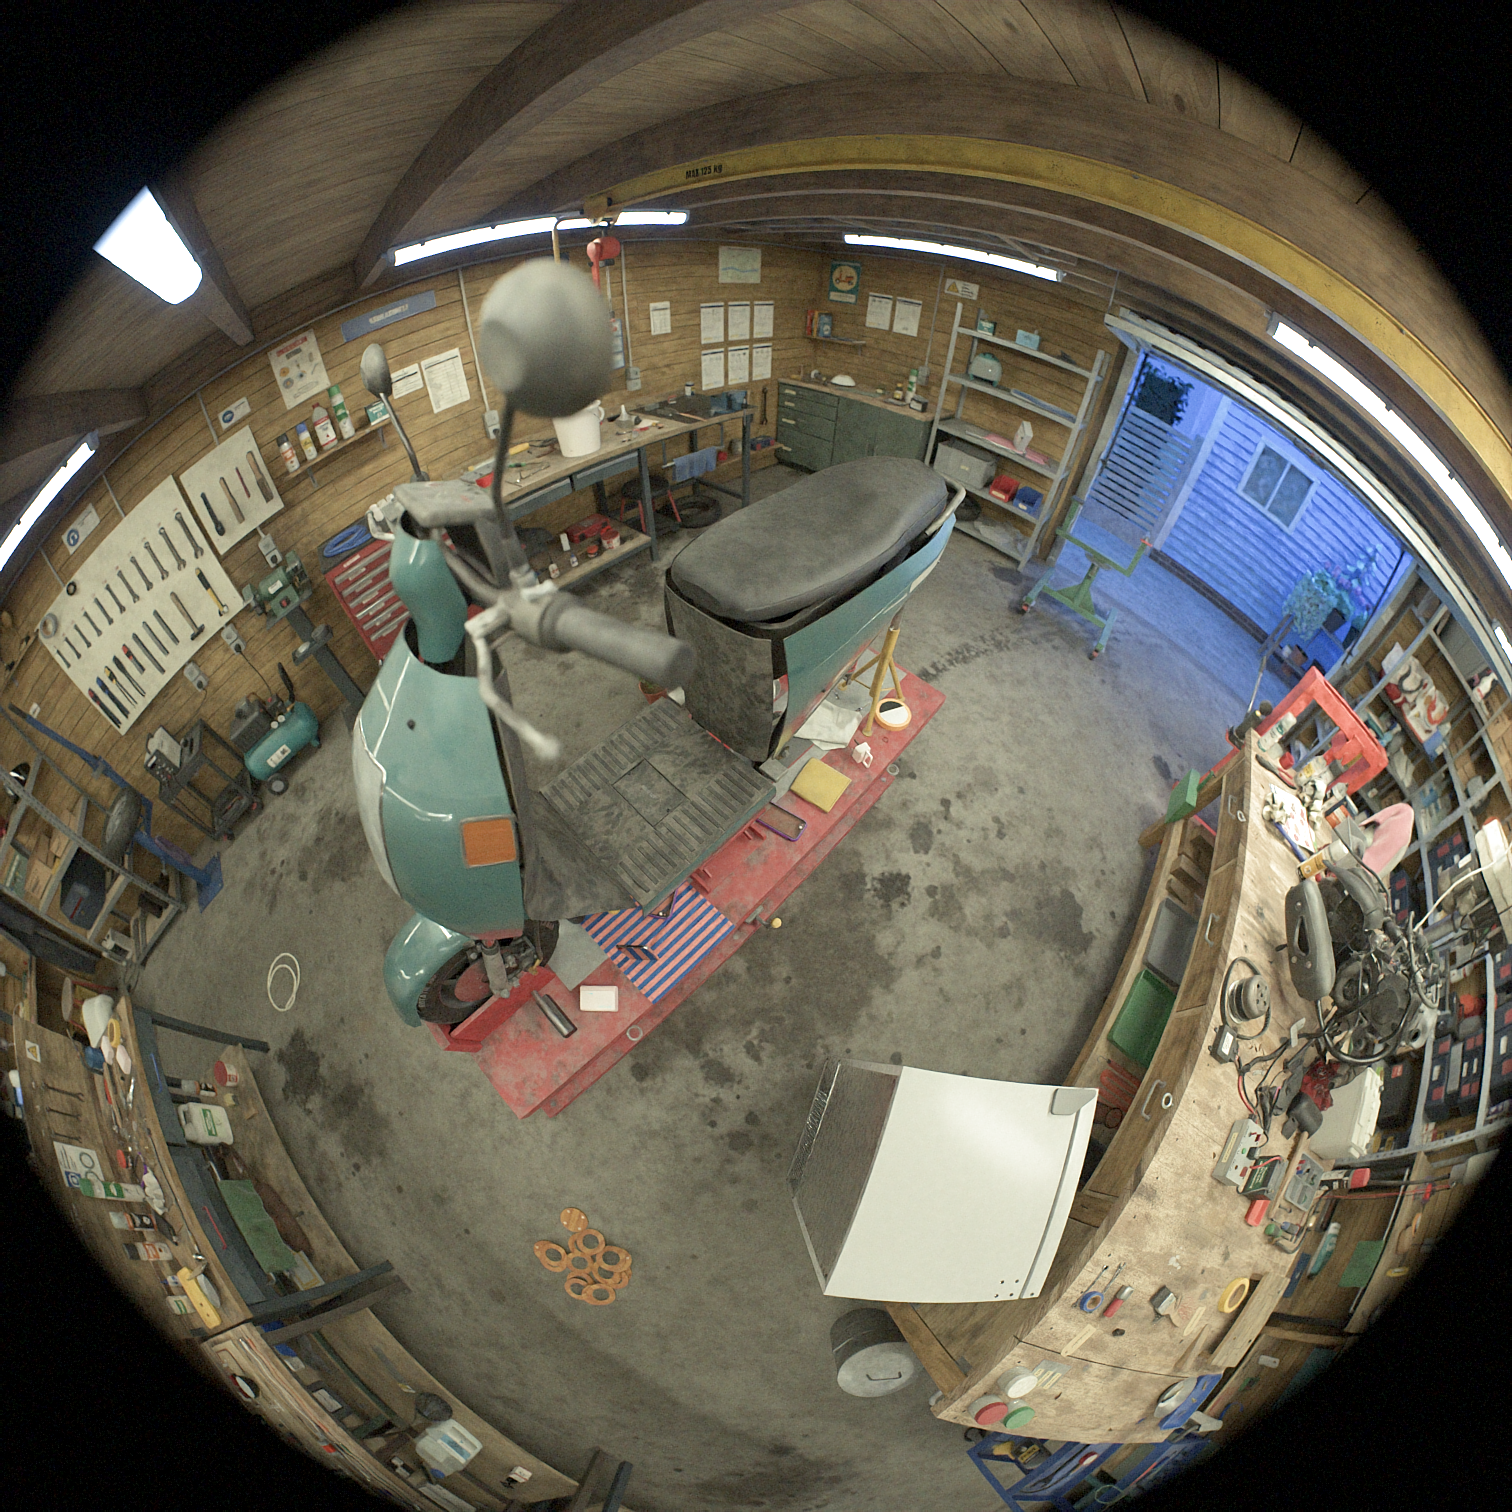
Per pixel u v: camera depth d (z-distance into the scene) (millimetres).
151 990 969
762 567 774
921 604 2771
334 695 2164
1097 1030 1187
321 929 1489
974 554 3189
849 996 1537
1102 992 1486
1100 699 2401
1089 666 2560
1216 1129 518
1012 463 2923
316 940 1455
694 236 1820
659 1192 1112
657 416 2450
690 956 1144
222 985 1188
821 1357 698
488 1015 919
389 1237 781
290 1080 1057
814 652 858
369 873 1675
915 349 2742
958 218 933
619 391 2433
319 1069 1133
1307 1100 429
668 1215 1063
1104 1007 1252
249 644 1528
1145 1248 390
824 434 3370
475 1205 975
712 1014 1493
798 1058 1411
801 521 852
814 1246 621
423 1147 1068
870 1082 845
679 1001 1474
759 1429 443
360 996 1362
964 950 1626
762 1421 476
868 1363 543
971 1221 519
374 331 1125
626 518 3218
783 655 926
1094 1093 630
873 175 674
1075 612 2883
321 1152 913
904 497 917
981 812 1966
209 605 1196
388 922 1564
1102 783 2065
